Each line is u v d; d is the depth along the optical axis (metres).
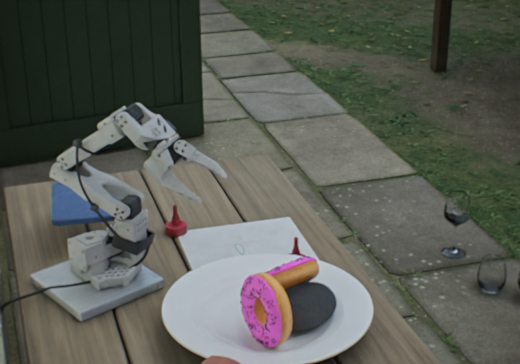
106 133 1.369
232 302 1.409
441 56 5.044
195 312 1.352
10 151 3.888
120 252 1.477
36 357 1.305
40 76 3.828
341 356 1.304
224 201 1.762
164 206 1.744
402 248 3.252
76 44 3.837
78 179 1.394
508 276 3.074
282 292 1.258
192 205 1.747
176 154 1.364
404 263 3.156
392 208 3.541
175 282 1.408
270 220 1.688
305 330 1.342
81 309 1.387
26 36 3.742
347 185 3.739
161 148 1.351
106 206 1.416
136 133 1.348
